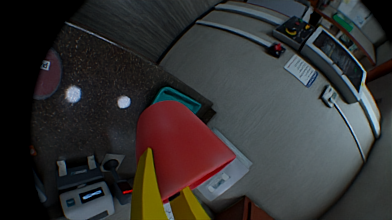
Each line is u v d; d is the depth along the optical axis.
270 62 0.509
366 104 0.248
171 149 0.062
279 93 0.512
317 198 0.445
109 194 0.149
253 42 0.525
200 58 0.638
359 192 0.225
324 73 0.396
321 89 0.424
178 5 0.399
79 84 0.055
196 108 0.473
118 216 0.217
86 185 0.101
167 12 0.409
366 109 0.256
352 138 0.353
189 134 0.074
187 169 0.056
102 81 0.101
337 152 0.404
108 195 0.144
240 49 0.555
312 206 0.453
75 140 0.084
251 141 0.571
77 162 0.098
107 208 0.140
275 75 0.509
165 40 0.656
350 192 0.306
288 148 0.512
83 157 0.118
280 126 0.521
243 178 0.592
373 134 0.244
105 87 0.116
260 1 0.518
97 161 0.176
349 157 0.363
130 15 0.224
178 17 0.519
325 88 0.413
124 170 0.331
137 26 0.349
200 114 0.587
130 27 0.311
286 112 0.507
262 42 0.484
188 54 0.667
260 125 0.553
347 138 0.371
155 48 0.653
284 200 0.520
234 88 0.583
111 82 0.122
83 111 0.088
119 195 0.186
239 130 0.588
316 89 0.436
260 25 0.491
